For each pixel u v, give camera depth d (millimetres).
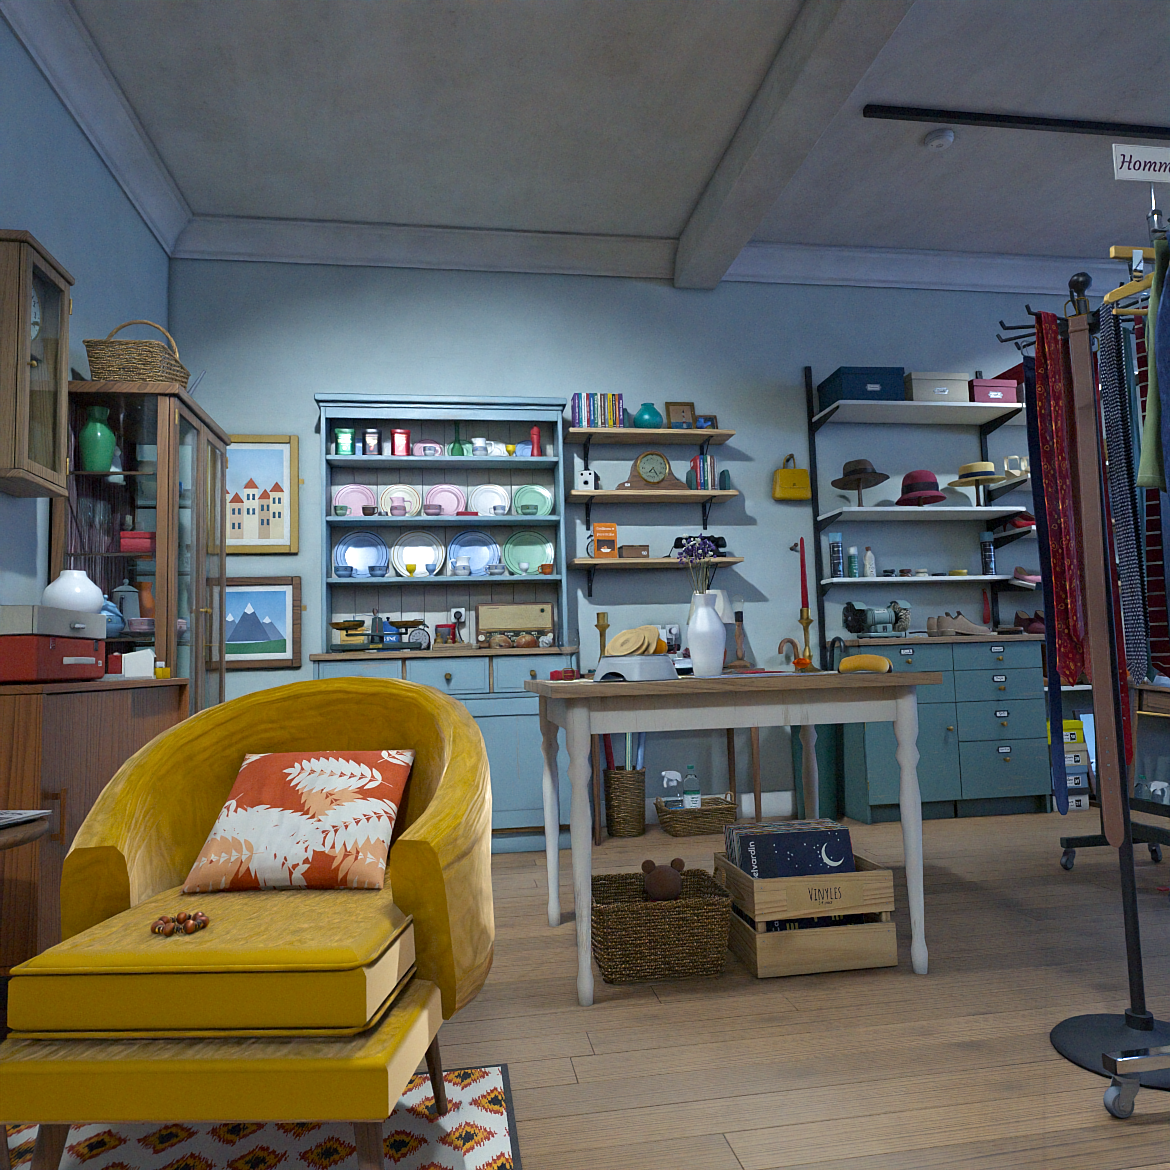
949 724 4168
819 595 4510
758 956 2167
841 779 4350
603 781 4262
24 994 1074
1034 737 4232
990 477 4421
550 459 4142
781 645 4206
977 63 3175
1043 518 1935
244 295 4195
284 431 4168
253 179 3780
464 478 4253
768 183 3564
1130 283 1492
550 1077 1687
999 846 3547
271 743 1623
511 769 3715
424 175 3790
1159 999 1970
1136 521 1683
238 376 4157
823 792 4174
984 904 2747
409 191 3914
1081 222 4389
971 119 3458
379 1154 1086
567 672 2371
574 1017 1969
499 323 4382
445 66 3105
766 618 4468
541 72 3152
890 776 4098
